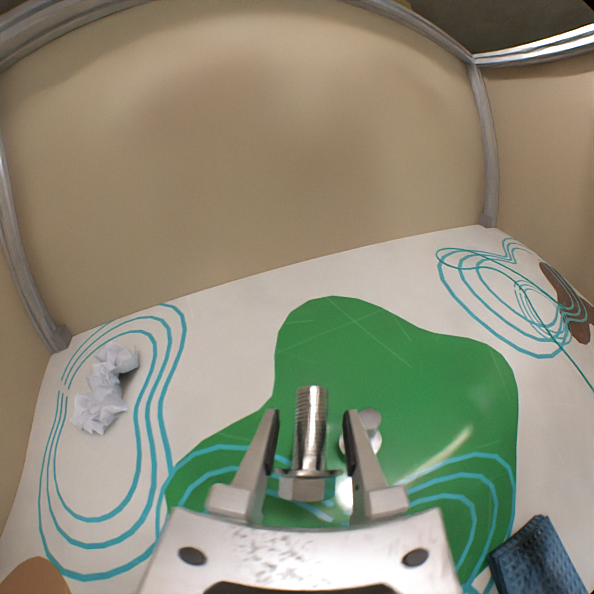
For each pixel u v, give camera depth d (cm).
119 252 29.5
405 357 22.0
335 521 10.5
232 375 23.3
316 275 37.1
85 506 6.9
